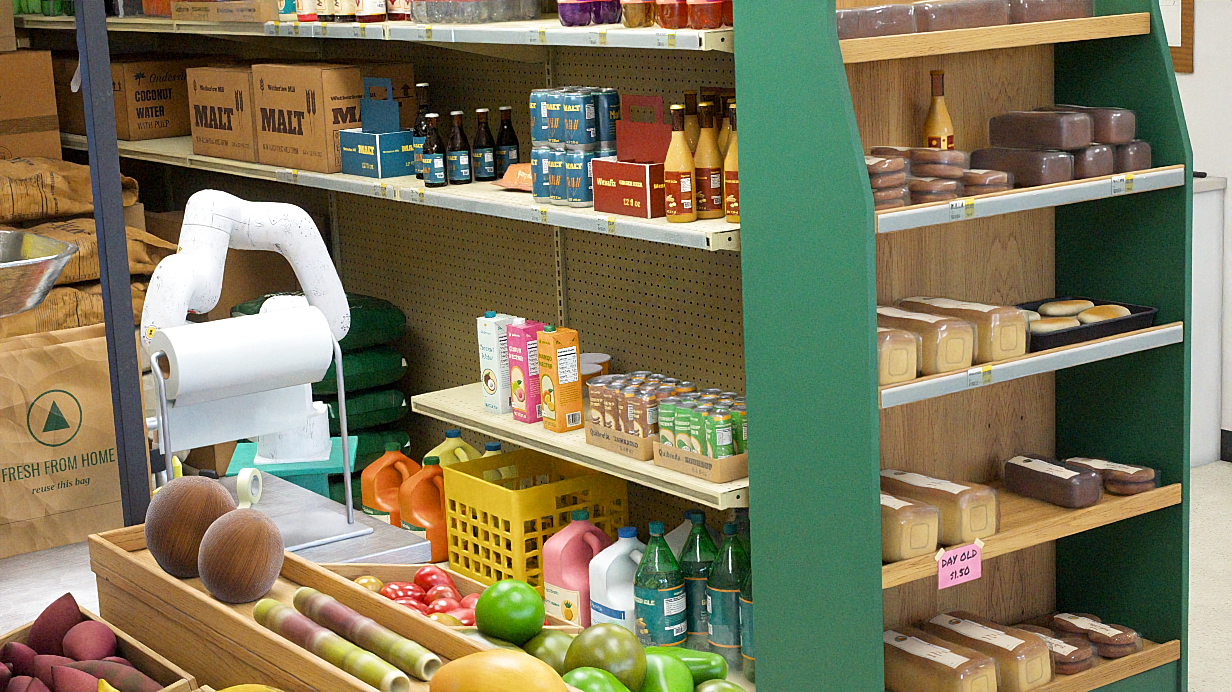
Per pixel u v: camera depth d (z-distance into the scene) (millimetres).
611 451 4432
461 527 5040
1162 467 4319
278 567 2504
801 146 3784
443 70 5594
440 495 5218
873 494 3773
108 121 2654
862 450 3774
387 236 5992
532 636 2455
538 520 4853
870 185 3678
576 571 4683
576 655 2303
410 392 6021
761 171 3889
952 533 3962
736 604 4325
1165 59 4154
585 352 5235
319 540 3007
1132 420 4366
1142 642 4409
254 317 2974
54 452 3043
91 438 3075
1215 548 5548
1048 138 4052
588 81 5042
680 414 4214
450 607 2755
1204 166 6301
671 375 4945
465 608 2724
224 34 5947
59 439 3044
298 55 6276
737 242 4012
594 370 5005
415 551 2997
